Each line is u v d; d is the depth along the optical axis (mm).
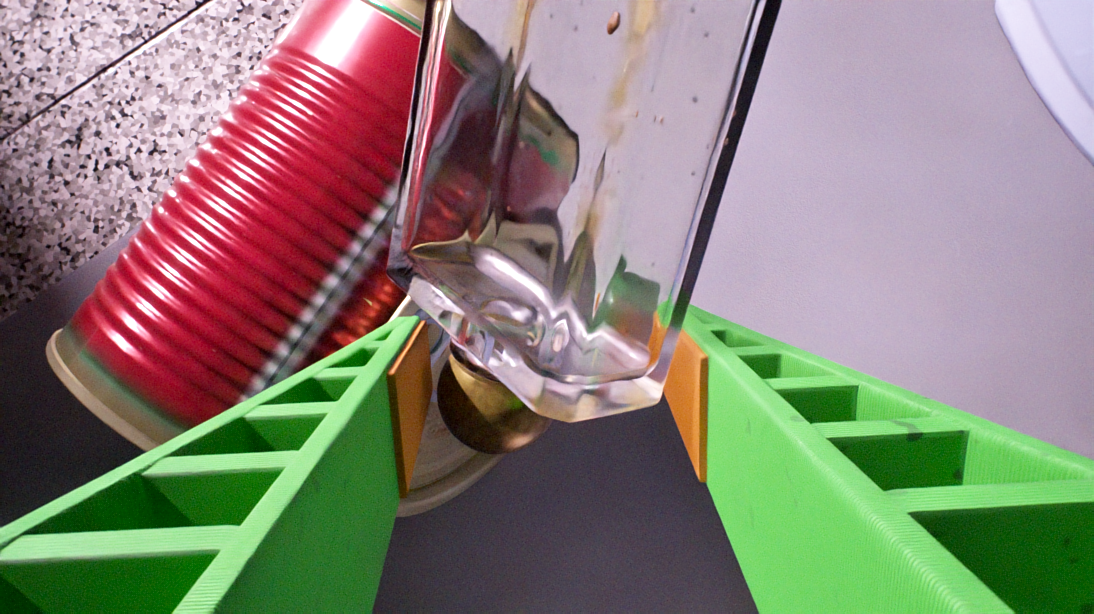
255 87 186
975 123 264
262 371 171
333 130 174
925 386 254
